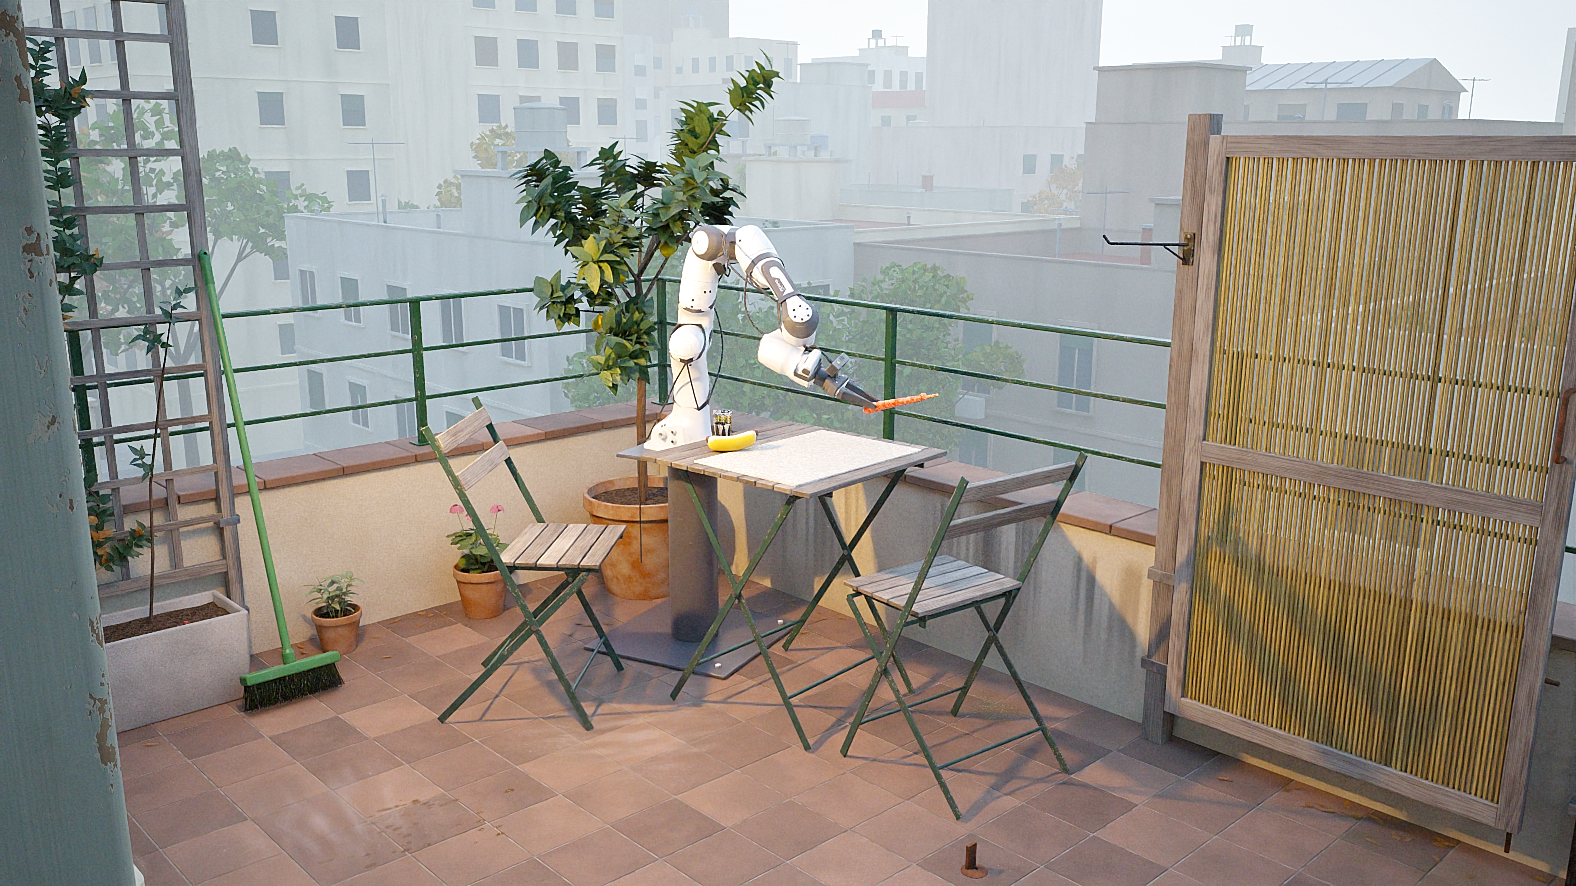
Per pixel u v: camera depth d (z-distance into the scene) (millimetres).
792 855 2891
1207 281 3076
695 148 4291
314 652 4017
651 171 4512
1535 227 2556
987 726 3535
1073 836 2978
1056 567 3688
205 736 3450
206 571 3806
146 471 3522
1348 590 2958
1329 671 3025
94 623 238
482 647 4063
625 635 4135
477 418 3625
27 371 223
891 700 3698
